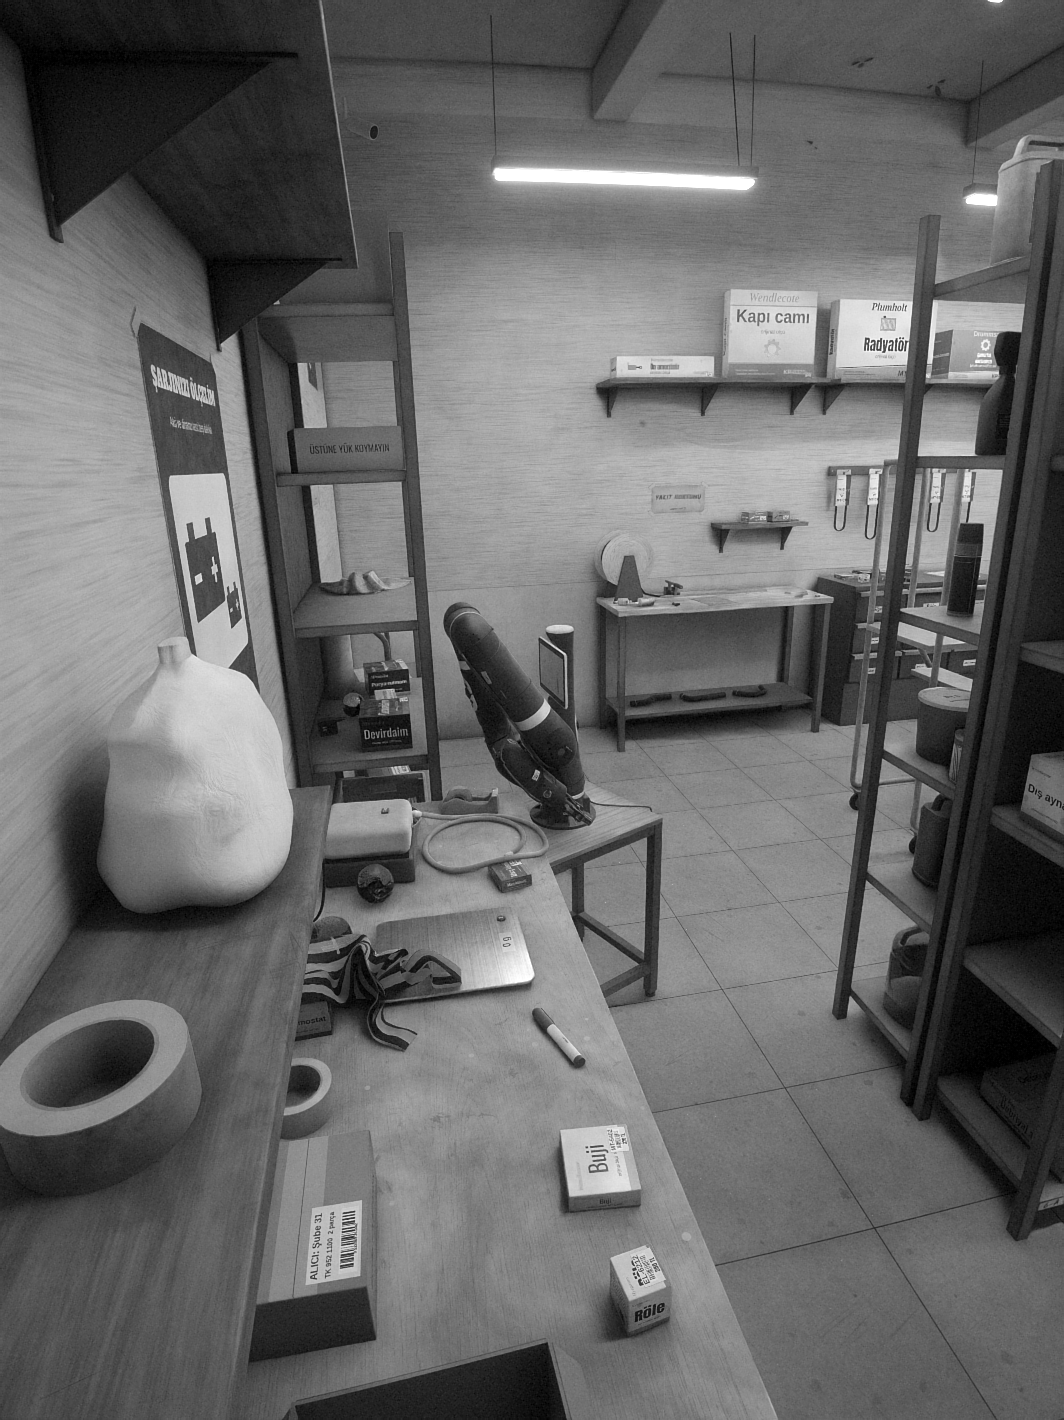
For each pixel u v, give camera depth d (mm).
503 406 4432
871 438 4890
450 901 1578
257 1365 745
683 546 4891
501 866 1651
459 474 4507
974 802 1731
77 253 814
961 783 1769
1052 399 1435
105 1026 500
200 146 939
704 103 4112
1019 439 1509
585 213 4187
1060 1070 1527
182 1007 581
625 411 4564
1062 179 1336
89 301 843
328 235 1346
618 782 4266
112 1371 334
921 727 2031
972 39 3647
